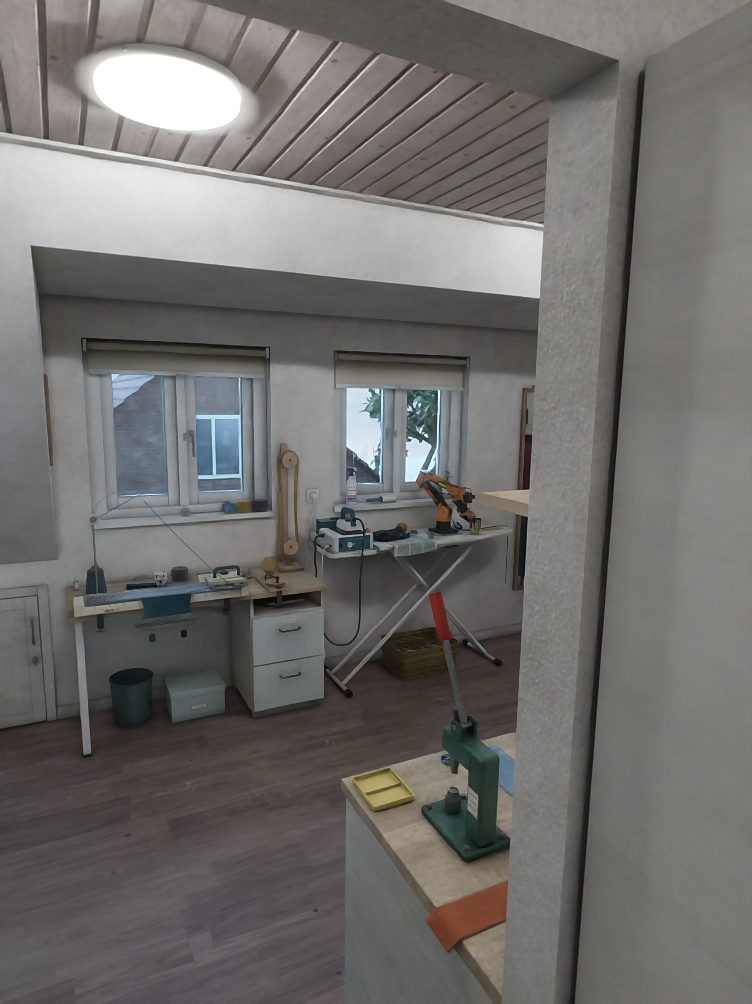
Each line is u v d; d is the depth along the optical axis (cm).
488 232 268.6
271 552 393.3
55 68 146.5
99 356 337.8
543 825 80.6
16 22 128.5
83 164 199.1
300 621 354.2
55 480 334.0
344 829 265.9
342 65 143.3
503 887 115.6
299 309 360.6
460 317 385.5
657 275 63.0
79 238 216.0
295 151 194.1
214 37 132.8
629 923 71.4
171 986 194.2
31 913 220.6
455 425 448.6
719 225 56.9
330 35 59.4
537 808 81.5
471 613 469.9
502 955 101.6
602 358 68.0
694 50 58.0
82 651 307.5
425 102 160.6
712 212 57.4
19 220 205.6
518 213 255.4
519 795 84.7
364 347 399.8
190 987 194.0
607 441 70.1
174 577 356.9
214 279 270.8
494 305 333.9
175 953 205.7
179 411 364.5
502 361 447.7
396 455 431.3
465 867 120.6
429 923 109.2
